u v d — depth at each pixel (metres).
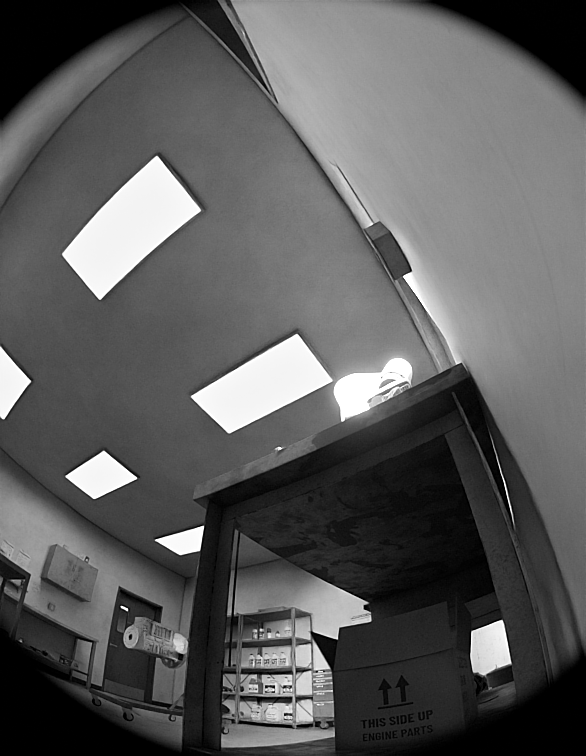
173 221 2.338
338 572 1.031
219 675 0.451
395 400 0.647
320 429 3.615
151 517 4.689
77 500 4.570
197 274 2.641
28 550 3.557
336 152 0.629
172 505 4.461
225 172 2.183
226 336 2.975
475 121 0.092
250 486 0.741
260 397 3.308
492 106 0.074
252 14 0.228
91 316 2.799
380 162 0.308
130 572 5.067
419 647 0.488
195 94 1.794
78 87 1.412
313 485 0.695
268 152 2.110
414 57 0.089
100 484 4.190
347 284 2.723
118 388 3.278
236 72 1.714
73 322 2.821
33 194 2.052
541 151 0.068
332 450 0.676
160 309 2.803
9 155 1.459
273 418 3.518
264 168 2.181
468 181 0.139
